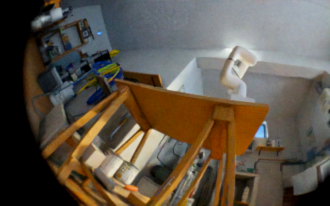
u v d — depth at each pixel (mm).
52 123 303
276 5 1401
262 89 2004
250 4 1619
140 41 3147
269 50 1902
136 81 609
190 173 686
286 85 1717
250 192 829
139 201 187
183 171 202
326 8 817
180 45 2699
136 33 3047
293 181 663
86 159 224
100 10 3096
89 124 807
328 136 663
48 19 673
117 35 3448
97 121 339
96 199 245
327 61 1225
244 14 1771
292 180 695
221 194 1069
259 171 1237
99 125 345
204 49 2371
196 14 2138
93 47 3218
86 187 280
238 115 351
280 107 2004
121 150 564
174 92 431
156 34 2793
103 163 287
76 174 294
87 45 2958
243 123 362
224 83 572
